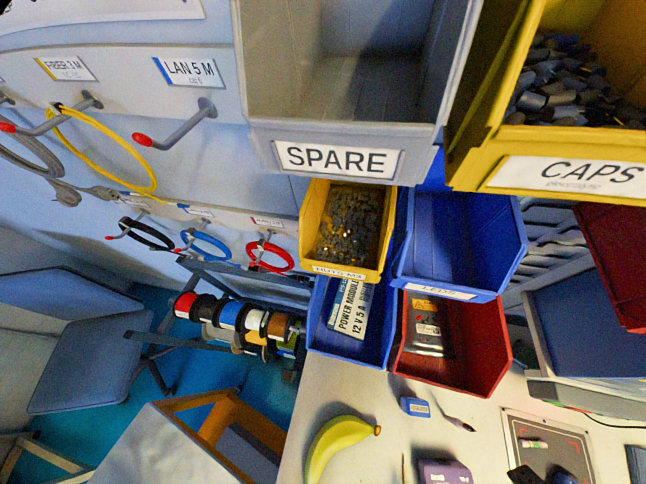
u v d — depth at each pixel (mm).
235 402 1149
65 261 1392
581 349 377
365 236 279
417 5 163
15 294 899
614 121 107
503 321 323
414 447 503
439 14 126
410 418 530
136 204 544
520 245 181
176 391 1373
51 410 985
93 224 791
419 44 181
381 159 105
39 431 1318
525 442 486
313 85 178
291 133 105
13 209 852
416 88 162
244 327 712
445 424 520
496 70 89
